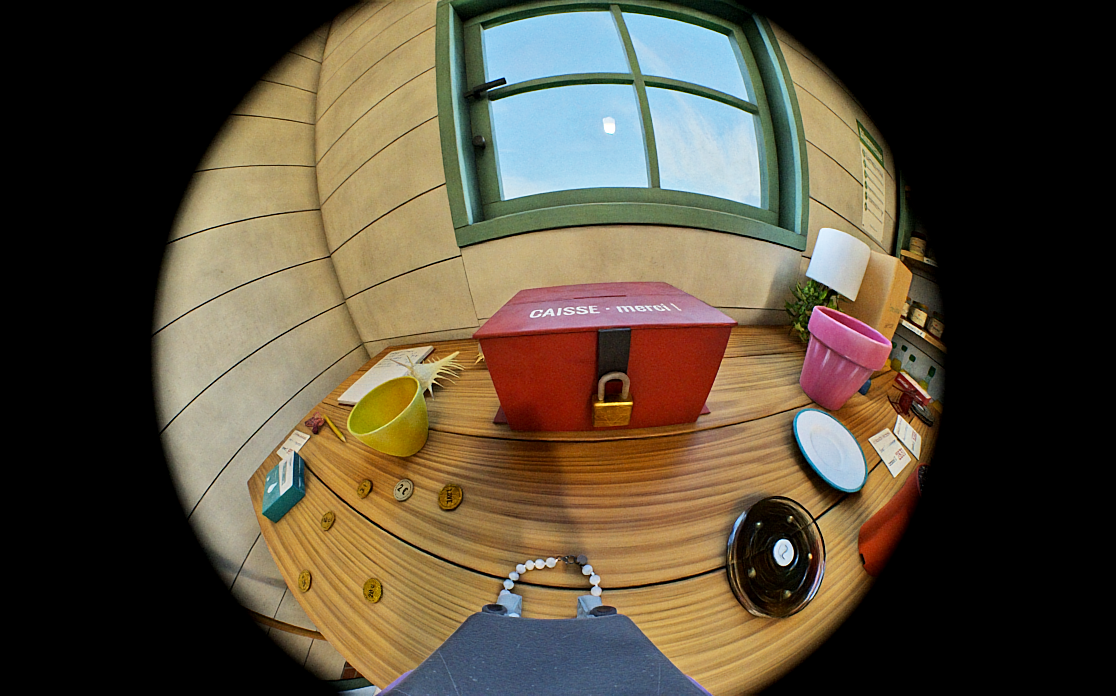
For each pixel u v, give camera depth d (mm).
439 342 489
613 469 161
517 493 151
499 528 123
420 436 186
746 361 252
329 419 234
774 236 238
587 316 157
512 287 410
